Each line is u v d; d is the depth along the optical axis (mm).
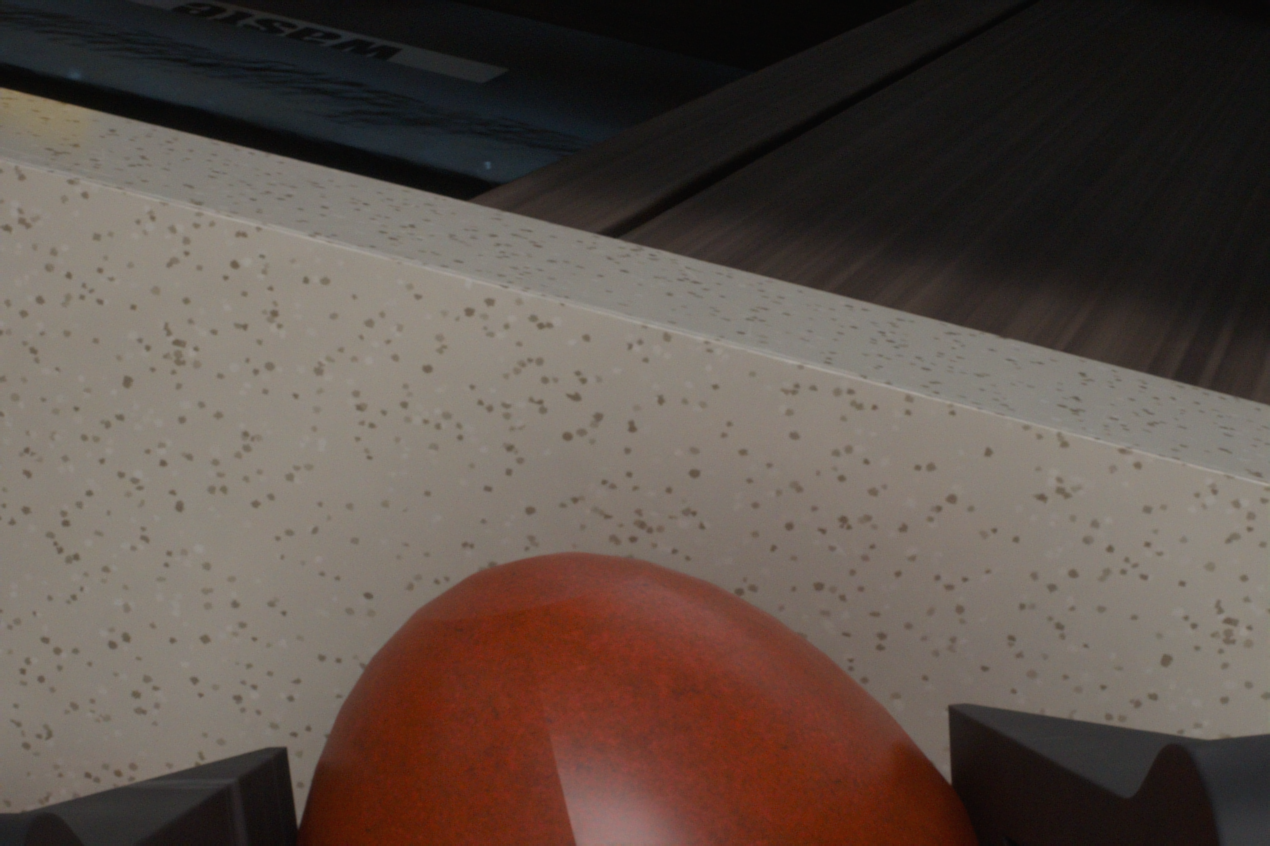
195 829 217
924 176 501
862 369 263
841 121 537
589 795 223
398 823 228
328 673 281
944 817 236
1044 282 438
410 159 797
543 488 270
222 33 956
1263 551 254
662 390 264
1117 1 827
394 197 292
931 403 258
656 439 266
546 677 228
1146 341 413
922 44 657
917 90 591
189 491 279
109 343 277
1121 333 415
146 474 280
